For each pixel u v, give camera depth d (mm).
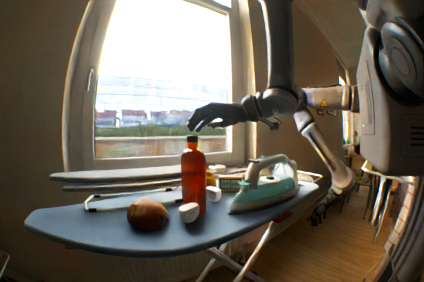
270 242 1338
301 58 1655
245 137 1314
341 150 2675
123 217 352
